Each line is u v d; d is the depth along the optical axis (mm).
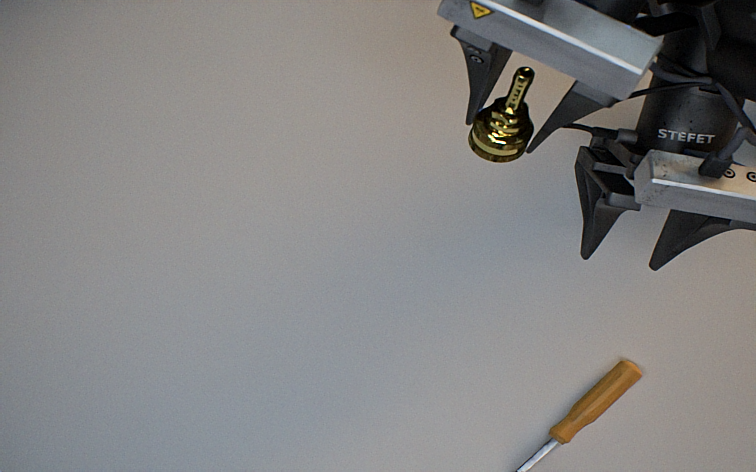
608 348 806
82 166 842
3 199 837
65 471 792
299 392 802
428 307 815
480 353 807
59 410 801
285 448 794
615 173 665
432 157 839
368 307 815
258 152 842
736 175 564
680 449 789
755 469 785
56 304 819
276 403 801
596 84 459
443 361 806
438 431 795
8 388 805
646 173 562
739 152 837
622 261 820
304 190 835
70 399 803
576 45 444
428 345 809
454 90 851
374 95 851
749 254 820
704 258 820
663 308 812
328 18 865
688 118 623
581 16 450
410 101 849
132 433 797
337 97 851
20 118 851
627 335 808
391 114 847
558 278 818
